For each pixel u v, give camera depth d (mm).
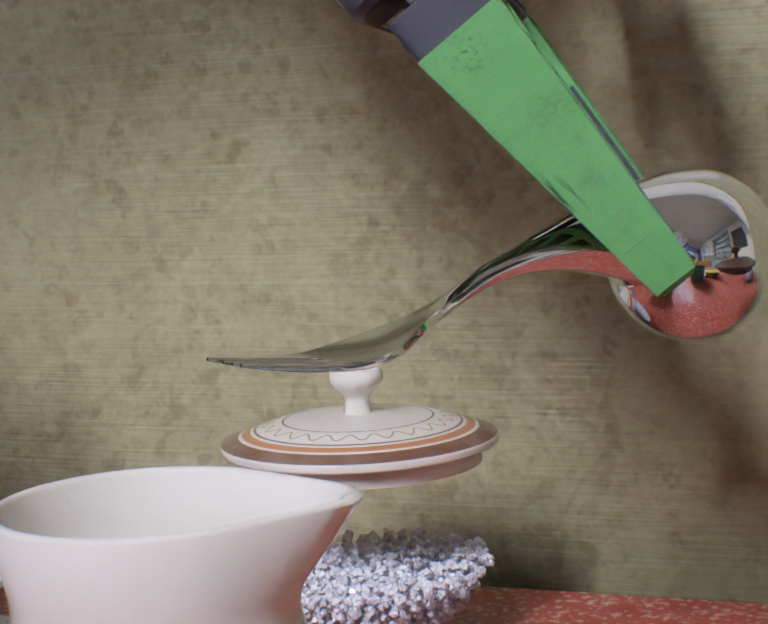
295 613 376
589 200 445
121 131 710
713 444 633
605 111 632
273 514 399
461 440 546
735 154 616
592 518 655
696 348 631
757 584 634
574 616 596
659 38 621
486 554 573
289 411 698
